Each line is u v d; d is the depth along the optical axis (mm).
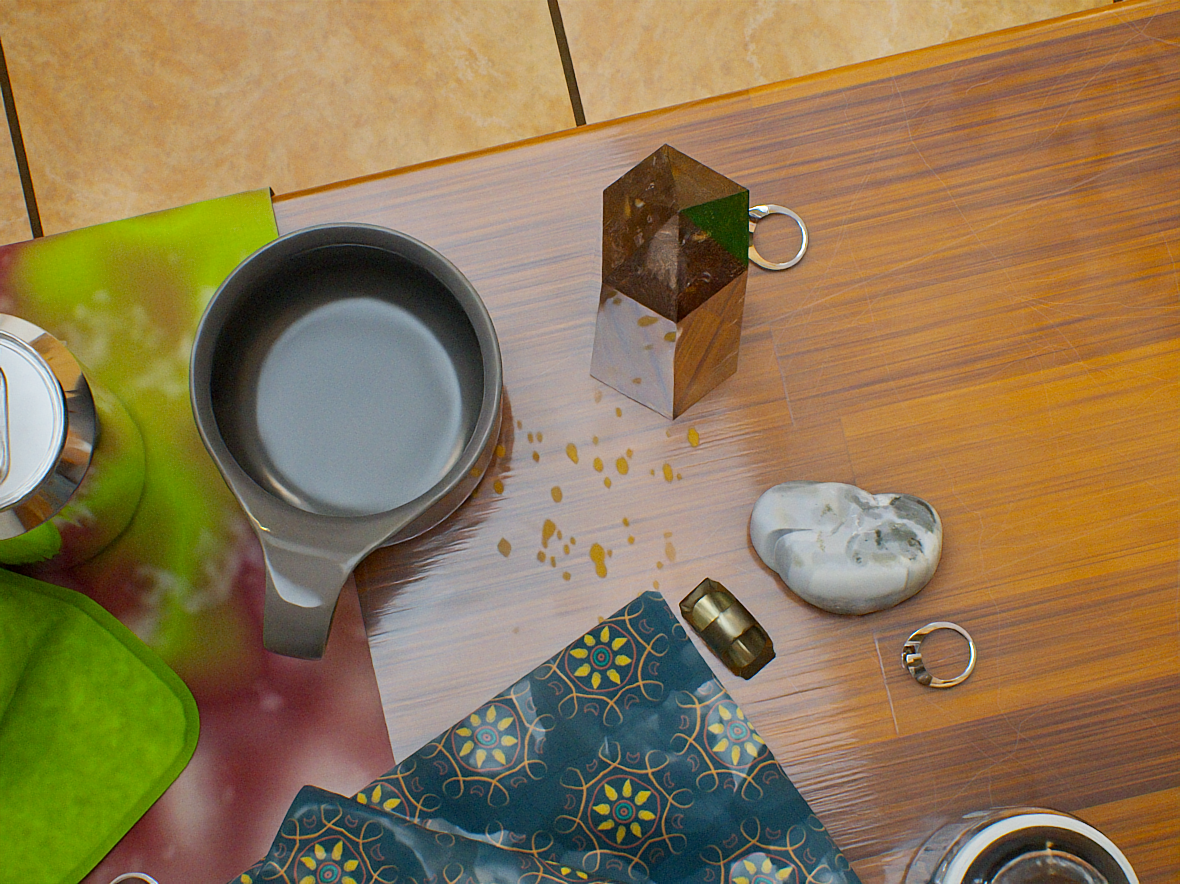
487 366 981
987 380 1050
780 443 1048
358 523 972
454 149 1986
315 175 1984
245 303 1009
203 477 1047
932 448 1047
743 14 1994
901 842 1033
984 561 1043
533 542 1045
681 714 1032
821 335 1052
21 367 927
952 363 1050
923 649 1040
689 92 1989
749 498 1046
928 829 1033
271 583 956
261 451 1039
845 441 1048
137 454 1020
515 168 1059
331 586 957
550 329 1052
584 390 1050
